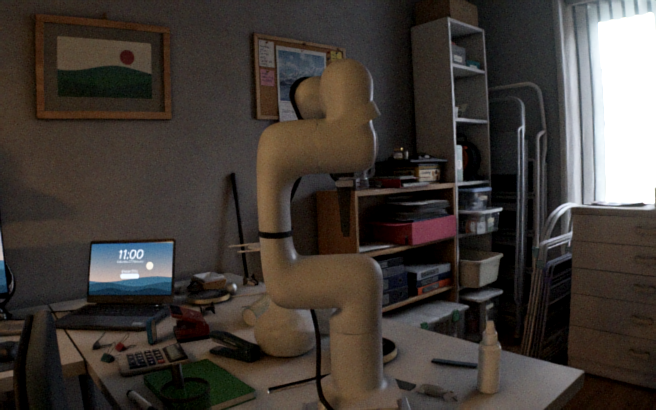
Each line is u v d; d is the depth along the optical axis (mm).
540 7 2766
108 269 1521
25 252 1527
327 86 646
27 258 1532
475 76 2863
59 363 798
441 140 2670
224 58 2003
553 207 2851
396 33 2709
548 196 2872
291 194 724
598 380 2235
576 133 2840
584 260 2281
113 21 1662
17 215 1507
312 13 2302
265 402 843
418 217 2426
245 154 2092
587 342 2288
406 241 2380
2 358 1016
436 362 978
